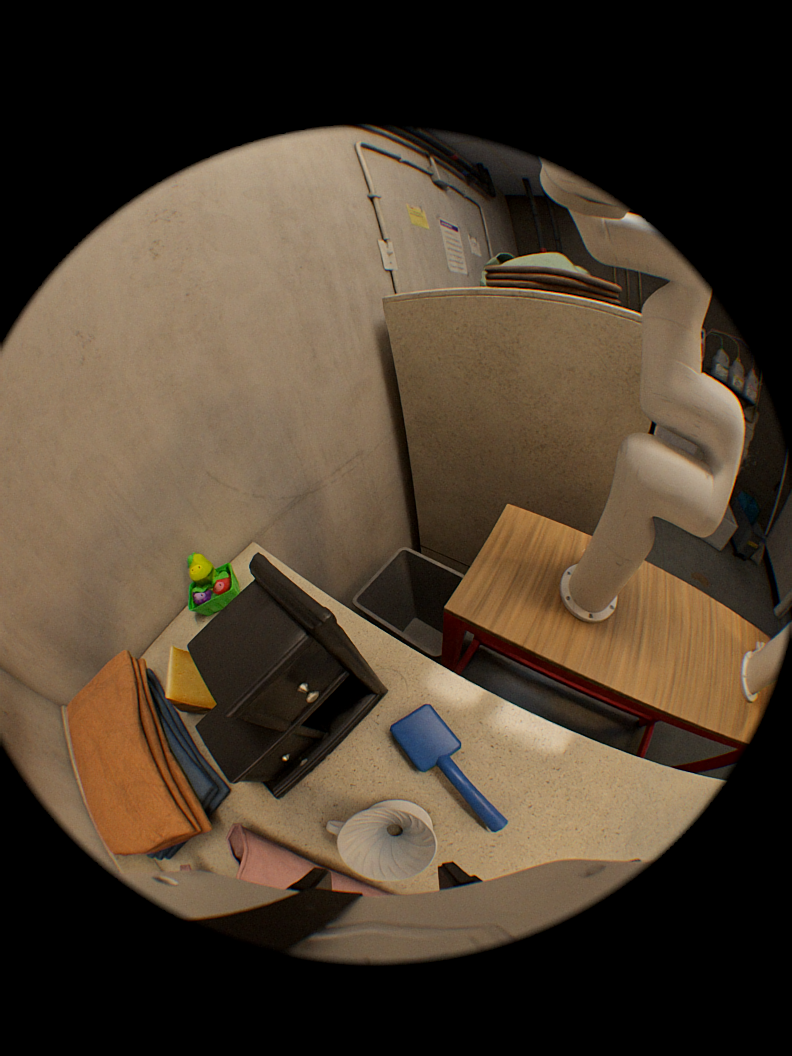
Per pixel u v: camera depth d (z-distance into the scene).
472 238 0.694
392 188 0.319
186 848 0.158
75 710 0.210
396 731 0.278
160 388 0.324
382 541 1.083
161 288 0.214
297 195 0.223
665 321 0.091
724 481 0.112
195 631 0.468
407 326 0.550
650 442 0.183
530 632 0.390
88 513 0.293
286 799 0.248
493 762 0.248
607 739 0.699
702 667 0.207
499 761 0.247
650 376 0.150
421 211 0.445
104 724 0.206
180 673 0.322
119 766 0.168
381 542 1.080
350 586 1.025
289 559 0.739
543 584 0.440
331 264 0.421
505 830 0.175
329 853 0.186
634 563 0.263
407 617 1.316
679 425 0.145
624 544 0.258
